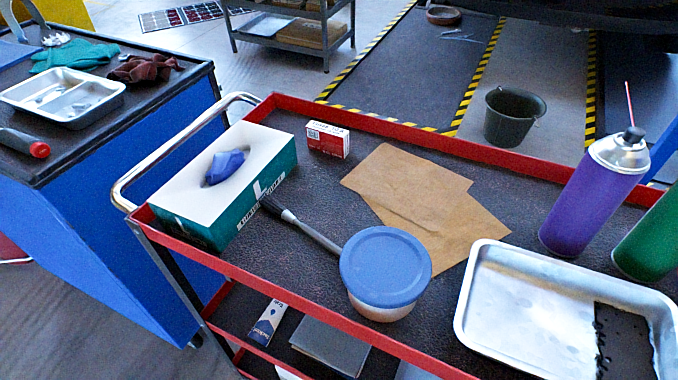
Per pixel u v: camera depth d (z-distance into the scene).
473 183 0.662
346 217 0.614
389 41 3.131
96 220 0.744
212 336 0.884
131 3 3.934
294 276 0.537
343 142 0.686
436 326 0.478
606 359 0.439
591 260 0.542
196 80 0.865
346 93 2.556
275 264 0.552
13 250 1.529
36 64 0.905
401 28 3.317
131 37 3.295
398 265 0.465
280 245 0.577
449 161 0.706
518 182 0.660
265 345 0.822
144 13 3.693
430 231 0.584
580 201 0.476
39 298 1.478
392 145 0.745
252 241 0.584
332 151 0.716
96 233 0.753
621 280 0.474
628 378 0.422
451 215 0.608
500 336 0.465
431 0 3.883
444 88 2.566
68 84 0.842
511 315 0.484
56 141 0.693
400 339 0.468
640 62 2.607
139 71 0.786
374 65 2.834
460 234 0.580
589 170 0.451
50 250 1.012
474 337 0.465
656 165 1.058
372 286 0.445
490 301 0.498
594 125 2.183
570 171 0.634
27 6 1.038
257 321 0.855
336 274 0.537
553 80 2.562
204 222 0.525
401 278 0.452
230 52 3.021
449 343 0.462
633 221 0.591
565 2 2.012
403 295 0.432
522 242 0.568
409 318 0.487
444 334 0.471
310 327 0.799
